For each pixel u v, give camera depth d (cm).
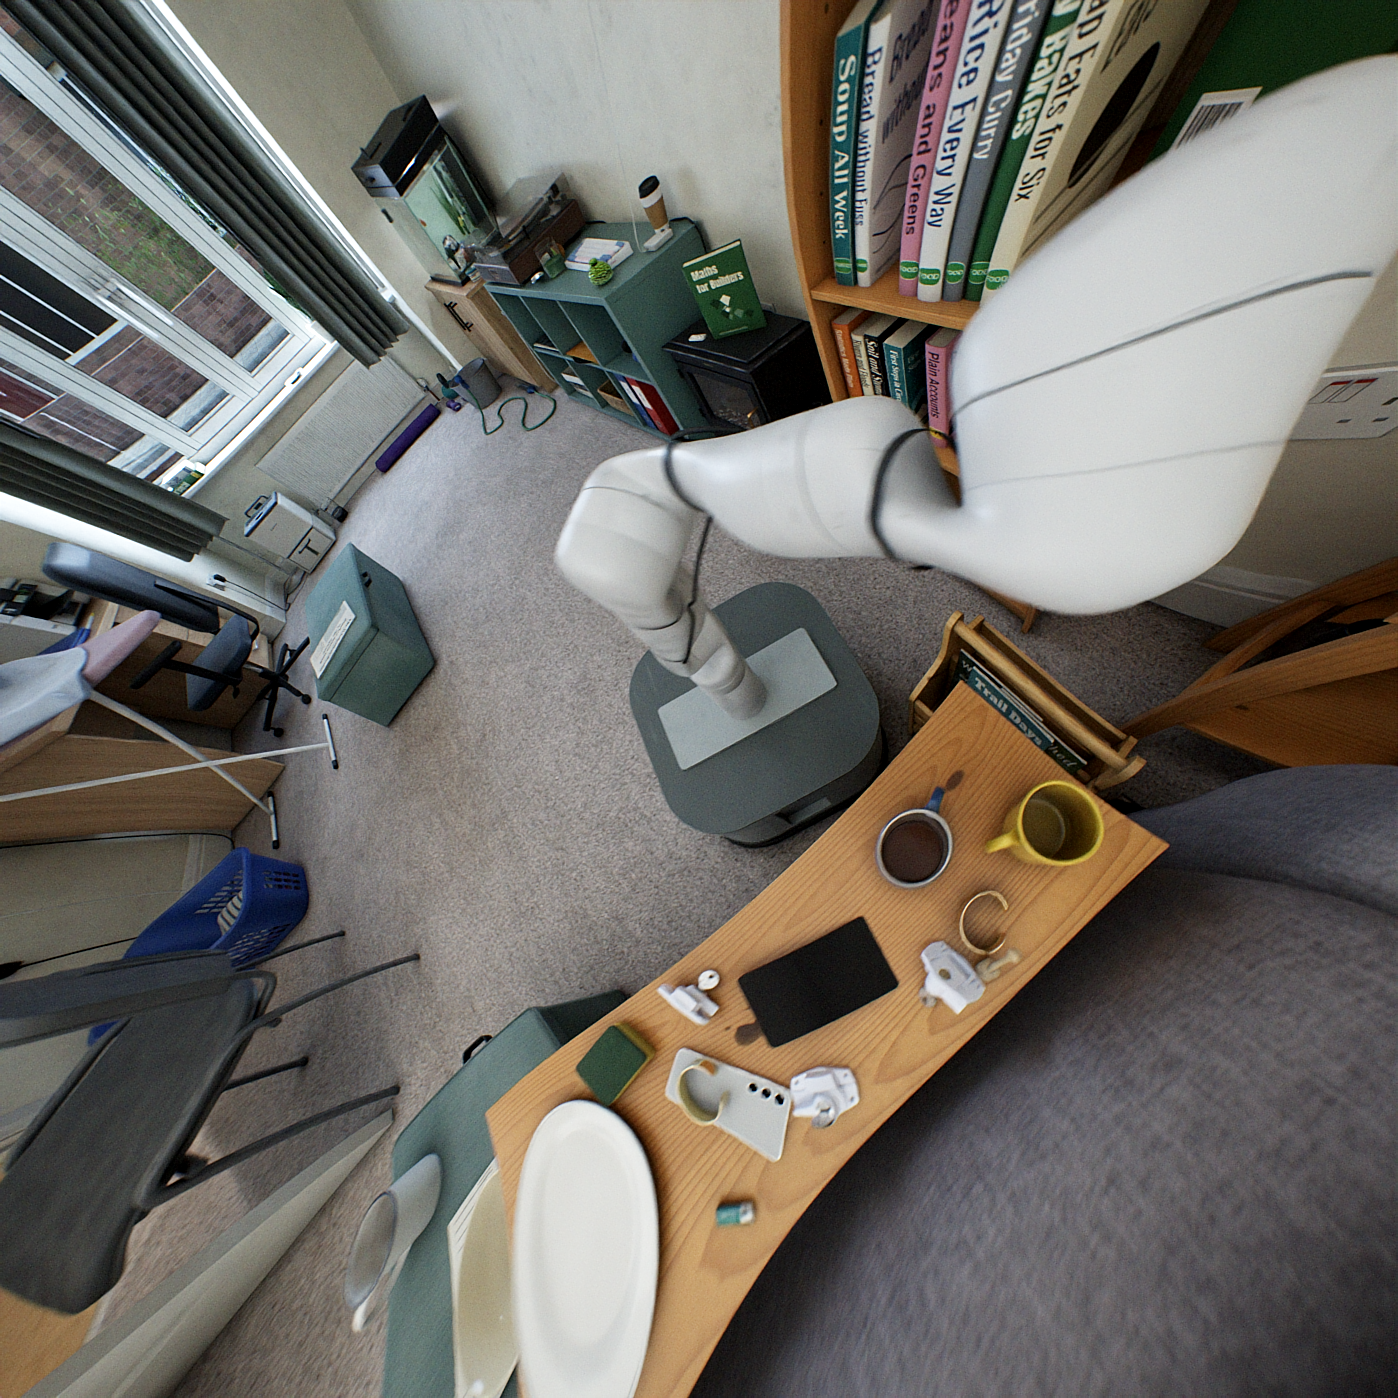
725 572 156.4
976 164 52.9
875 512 16.4
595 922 130.7
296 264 211.8
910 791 55.3
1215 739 75.3
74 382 240.6
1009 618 116.0
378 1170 126.2
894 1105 42.7
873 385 94.3
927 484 17.3
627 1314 45.0
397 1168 85.3
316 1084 145.9
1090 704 99.9
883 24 53.3
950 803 52.7
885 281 71.6
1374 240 9.2
